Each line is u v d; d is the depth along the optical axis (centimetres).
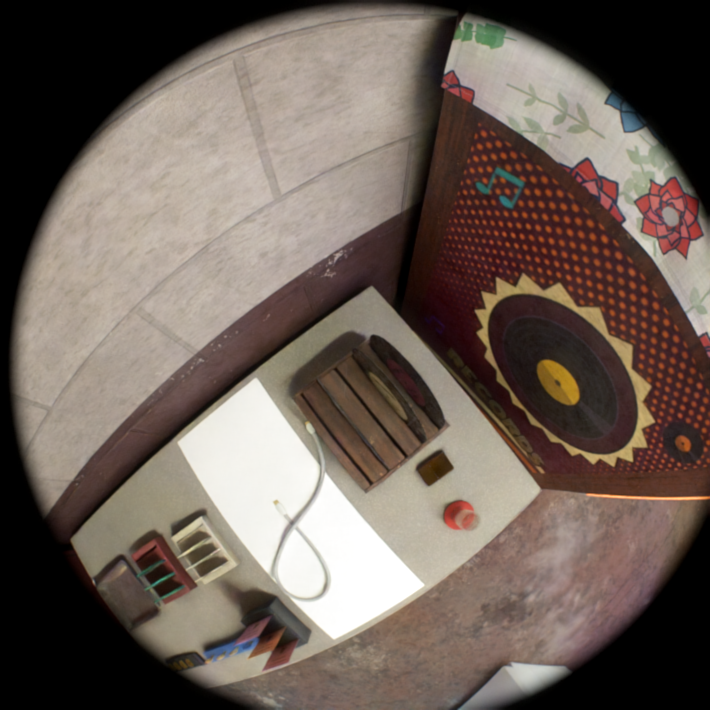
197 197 25.3
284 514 53.3
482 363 67.8
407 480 56.5
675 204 14.0
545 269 35.9
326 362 61.8
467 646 116.9
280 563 51.6
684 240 15.1
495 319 53.4
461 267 52.0
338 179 36.9
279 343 64.5
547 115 18.7
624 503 136.0
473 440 58.4
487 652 114.9
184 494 54.4
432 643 118.3
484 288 50.4
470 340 66.0
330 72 21.2
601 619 114.6
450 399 60.3
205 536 50.1
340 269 57.0
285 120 24.1
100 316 26.1
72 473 38.3
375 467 50.7
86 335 25.8
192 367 48.4
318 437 58.2
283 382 60.7
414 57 23.4
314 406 53.0
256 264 40.7
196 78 14.0
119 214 19.6
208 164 22.9
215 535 50.7
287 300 53.7
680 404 25.2
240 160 25.1
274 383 60.6
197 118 17.7
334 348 62.5
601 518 134.5
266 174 29.0
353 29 16.9
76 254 18.3
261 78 17.9
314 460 57.0
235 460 56.5
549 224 30.6
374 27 17.4
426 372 61.6
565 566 128.1
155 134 16.1
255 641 44.4
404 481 56.4
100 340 28.3
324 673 111.3
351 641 118.7
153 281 29.4
